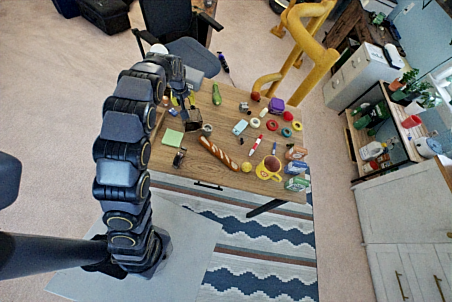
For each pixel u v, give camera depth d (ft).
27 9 6.172
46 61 5.502
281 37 9.965
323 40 11.115
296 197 2.945
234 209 5.036
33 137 4.489
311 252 5.087
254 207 5.221
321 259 5.094
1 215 3.716
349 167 7.018
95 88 5.541
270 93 7.089
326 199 6.051
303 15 4.308
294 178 2.746
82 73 5.651
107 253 1.651
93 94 5.434
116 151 0.826
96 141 0.821
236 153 3.006
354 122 7.507
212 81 3.606
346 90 7.488
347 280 5.036
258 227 4.995
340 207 6.062
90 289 2.007
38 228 3.771
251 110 3.541
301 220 5.439
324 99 8.585
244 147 3.104
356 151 6.860
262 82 5.857
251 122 3.318
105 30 6.489
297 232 5.236
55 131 4.683
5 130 4.401
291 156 3.138
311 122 7.582
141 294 2.097
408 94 6.014
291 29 3.741
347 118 7.695
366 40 7.588
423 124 5.993
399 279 4.479
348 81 7.258
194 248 2.445
